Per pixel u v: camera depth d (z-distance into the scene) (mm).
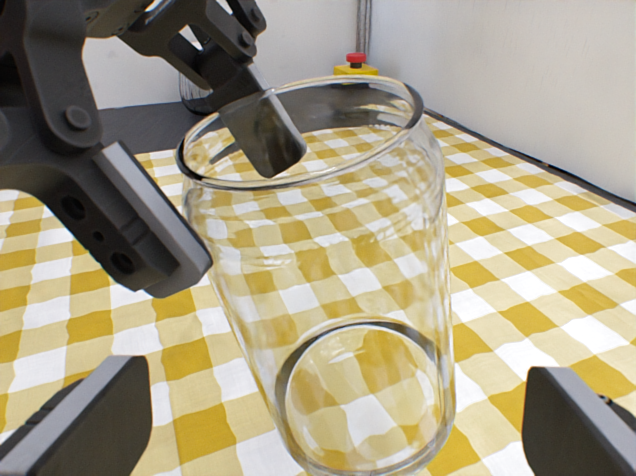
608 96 539
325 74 1012
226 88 164
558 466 84
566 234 475
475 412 294
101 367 93
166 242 109
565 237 470
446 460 266
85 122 96
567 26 567
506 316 370
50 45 97
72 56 101
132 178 104
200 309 381
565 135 602
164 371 325
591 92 558
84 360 335
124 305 386
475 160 645
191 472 262
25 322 370
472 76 732
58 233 488
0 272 429
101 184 102
